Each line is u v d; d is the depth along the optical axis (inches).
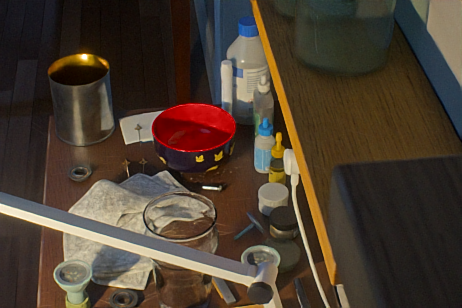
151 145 57.81
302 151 26.48
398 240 7.16
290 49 31.14
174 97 115.64
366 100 28.61
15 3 137.06
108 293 47.32
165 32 129.14
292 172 45.14
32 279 89.40
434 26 28.77
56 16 133.42
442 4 27.79
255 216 52.27
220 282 47.71
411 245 7.11
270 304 29.95
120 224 50.41
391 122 27.63
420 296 6.66
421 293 6.69
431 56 29.35
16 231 95.16
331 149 26.53
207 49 116.78
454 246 7.10
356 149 26.53
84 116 56.47
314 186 25.16
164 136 56.89
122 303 46.74
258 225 50.09
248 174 55.40
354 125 27.51
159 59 123.16
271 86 62.18
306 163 26.02
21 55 124.40
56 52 124.93
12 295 87.55
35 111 113.30
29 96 116.08
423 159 8.02
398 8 32.68
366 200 7.57
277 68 30.16
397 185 7.72
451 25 27.14
